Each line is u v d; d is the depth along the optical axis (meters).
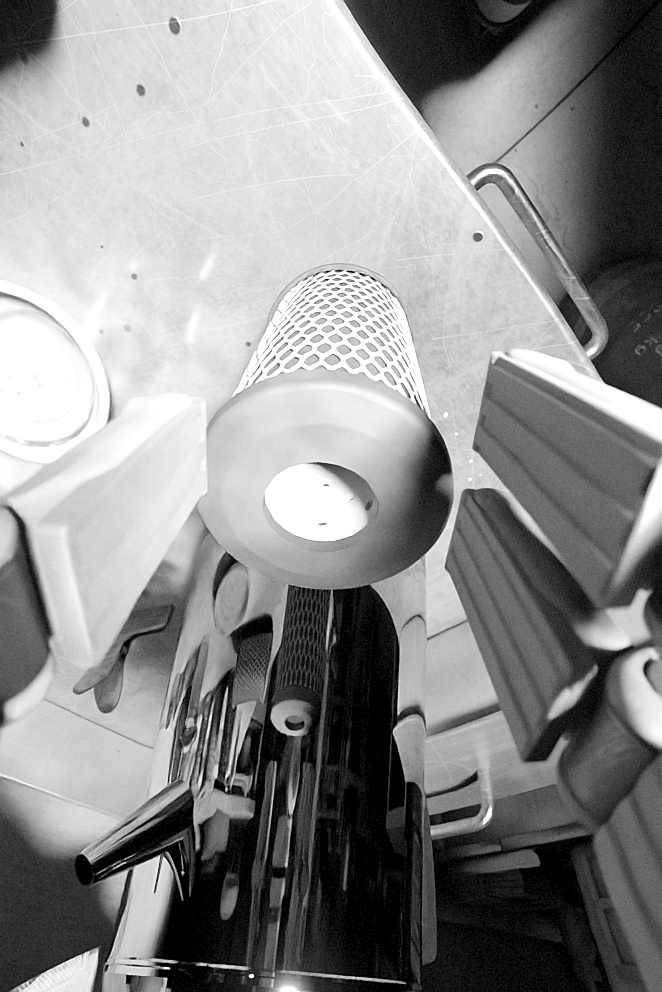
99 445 0.056
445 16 0.661
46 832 0.425
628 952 0.544
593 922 0.584
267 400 0.097
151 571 0.062
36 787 0.427
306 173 0.167
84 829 0.451
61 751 0.464
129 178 0.169
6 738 0.431
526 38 0.671
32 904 0.389
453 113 0.738
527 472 0.063
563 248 0.868
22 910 0.383
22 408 0.231
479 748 0.289
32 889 0.394
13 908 0.380
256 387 0.099
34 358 0.212
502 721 0.262
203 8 0.137
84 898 0.418
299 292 0.169
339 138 0.158
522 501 0.064
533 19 0.658
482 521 0.079
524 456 0.064
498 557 0.071
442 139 0.765
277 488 0.130
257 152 0.163
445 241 0.180
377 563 0.124
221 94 0.151
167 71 0.147
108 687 0.304
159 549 0.064
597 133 0.739
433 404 0.229
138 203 0.175
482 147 0.768
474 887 0.717
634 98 0.708
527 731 0.055
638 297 0.679
